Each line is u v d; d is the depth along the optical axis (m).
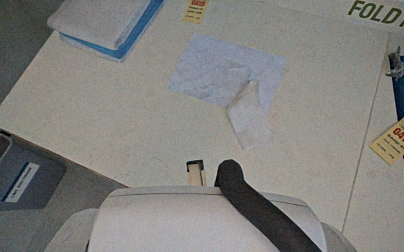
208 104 0.690
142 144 0.670
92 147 0.682
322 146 0.619
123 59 0.765
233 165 0.071
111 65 0.769
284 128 0.645
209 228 0.064
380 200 0.565
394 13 0.654
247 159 0.627
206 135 0.660
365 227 0.550
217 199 0.069
